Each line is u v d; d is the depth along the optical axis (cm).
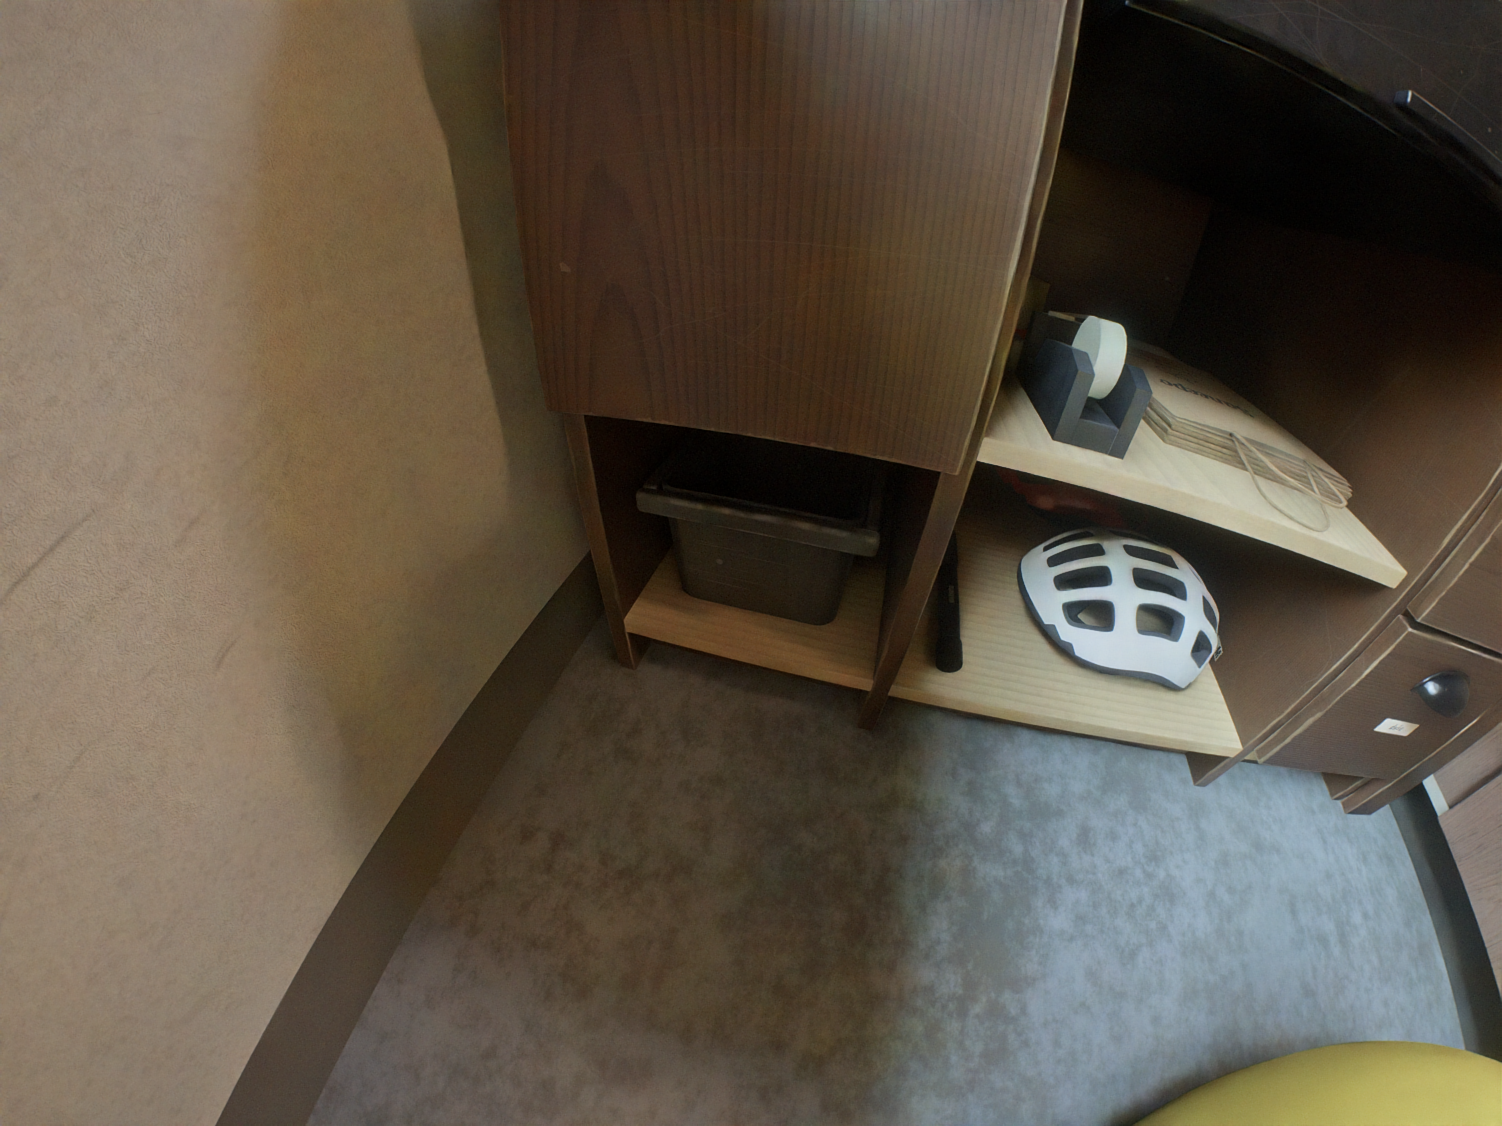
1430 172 7.9
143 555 12.2
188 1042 10.7
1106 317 64.4
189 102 7.6
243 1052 13.8
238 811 17.2
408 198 20.5
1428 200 10.0
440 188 22.2
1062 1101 22.5
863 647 46.9
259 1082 14.0
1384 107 6.7
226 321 13.6
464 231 25.4
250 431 16.4
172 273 10.4
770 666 46.5
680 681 53.3
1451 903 21.2
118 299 8.6
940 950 33.1
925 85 14.7
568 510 48.1
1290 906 30.4
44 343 6.3
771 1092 24.9
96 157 5.4
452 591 33.9
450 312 27.0
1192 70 12.8
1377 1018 18.4
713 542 44.0
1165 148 26.4
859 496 56.4
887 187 18.2
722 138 18.2
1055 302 65.8
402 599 29.0
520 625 43.7
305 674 21.8
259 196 12.6
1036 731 49.6
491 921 32.6
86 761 9.4
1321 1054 11.4
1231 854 36.2
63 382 7.5
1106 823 40.8
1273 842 36.2
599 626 58.6
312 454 20.3
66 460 8.3
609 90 17.2
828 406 26.3
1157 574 40.7
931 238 19.2
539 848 38.1
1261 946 28.3
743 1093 24.8
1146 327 62.8
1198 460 29.8
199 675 15.3
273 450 17.9
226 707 16.8
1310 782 41.0
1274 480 29.3
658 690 52.2
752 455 57.8
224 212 11.4
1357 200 16.0
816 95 16.1
